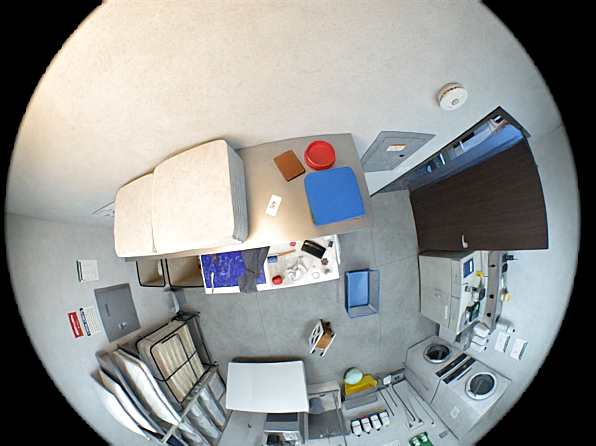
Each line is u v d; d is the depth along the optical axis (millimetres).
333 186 518
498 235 750
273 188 580
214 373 1842
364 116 497
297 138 603
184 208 447
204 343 2073
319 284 2159
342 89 370
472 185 1036
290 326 2094
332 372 1955
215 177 455
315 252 1301
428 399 950
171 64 188
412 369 1629
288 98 393
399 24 135
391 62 252
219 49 200
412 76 282
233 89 323
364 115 491
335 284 2151
